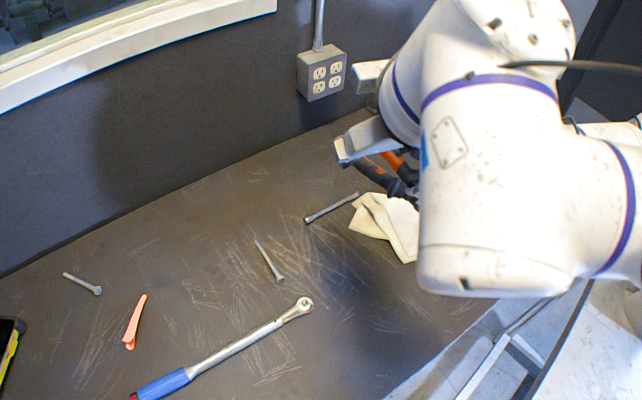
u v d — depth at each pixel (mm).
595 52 2151
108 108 645
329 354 658
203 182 889
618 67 184
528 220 186
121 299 695
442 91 232
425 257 220
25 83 505
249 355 649
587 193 191
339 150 438
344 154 438
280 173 916
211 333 670
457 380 1464
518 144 197
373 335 683
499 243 186
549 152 198
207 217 828
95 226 809
